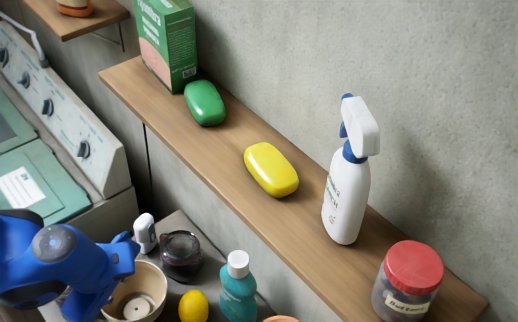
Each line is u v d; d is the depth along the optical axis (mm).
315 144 883
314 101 831
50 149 1615
